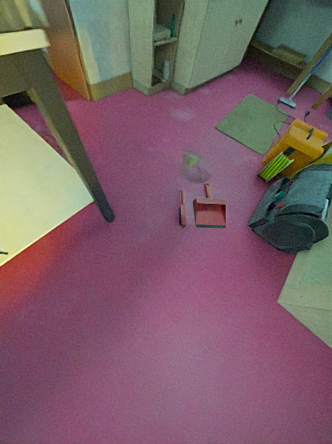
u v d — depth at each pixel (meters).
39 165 0.712
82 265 0.760
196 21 1.156
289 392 0.646
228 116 1.523
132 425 0.549
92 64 1.183
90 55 1.136
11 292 0.675
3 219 0.583
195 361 0.652
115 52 1.246
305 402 0.639
